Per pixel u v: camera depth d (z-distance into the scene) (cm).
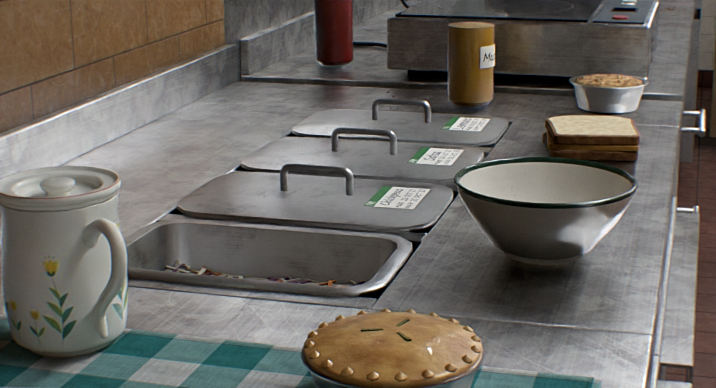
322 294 95.9
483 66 163.4
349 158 135.4
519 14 188.0
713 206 435.9
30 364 82.6
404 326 75.4
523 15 186.8
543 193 110.9
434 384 70.5
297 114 163.8
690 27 245.8
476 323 89.8
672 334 128.7
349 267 110.7
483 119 154.7
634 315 91.0
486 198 98.9
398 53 189.5
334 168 120.3
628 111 163.2
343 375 70.8
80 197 80.1
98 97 145.9
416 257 104.8
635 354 83.8
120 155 142.1
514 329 88.6
